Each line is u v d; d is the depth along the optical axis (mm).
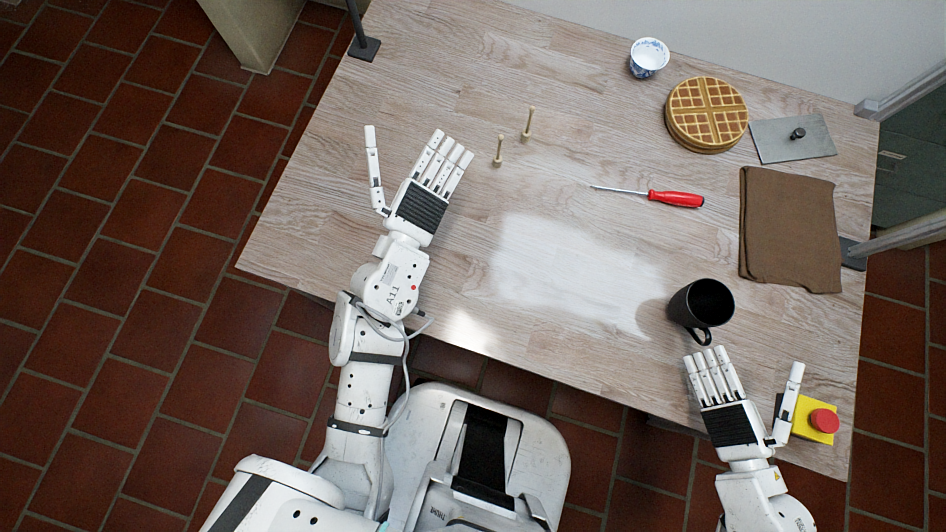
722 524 627
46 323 1525
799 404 720
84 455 1411
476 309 806
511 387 1499
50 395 1458
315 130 900
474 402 1122
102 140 1722
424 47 963
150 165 1697
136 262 1589
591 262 835
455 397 1125
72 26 1867
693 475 1437
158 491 1387
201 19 1892
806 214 859
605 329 801
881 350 1562
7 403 1449
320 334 1533
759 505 573
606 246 845
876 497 1429
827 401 774
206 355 1505
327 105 917
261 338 1525
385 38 968
